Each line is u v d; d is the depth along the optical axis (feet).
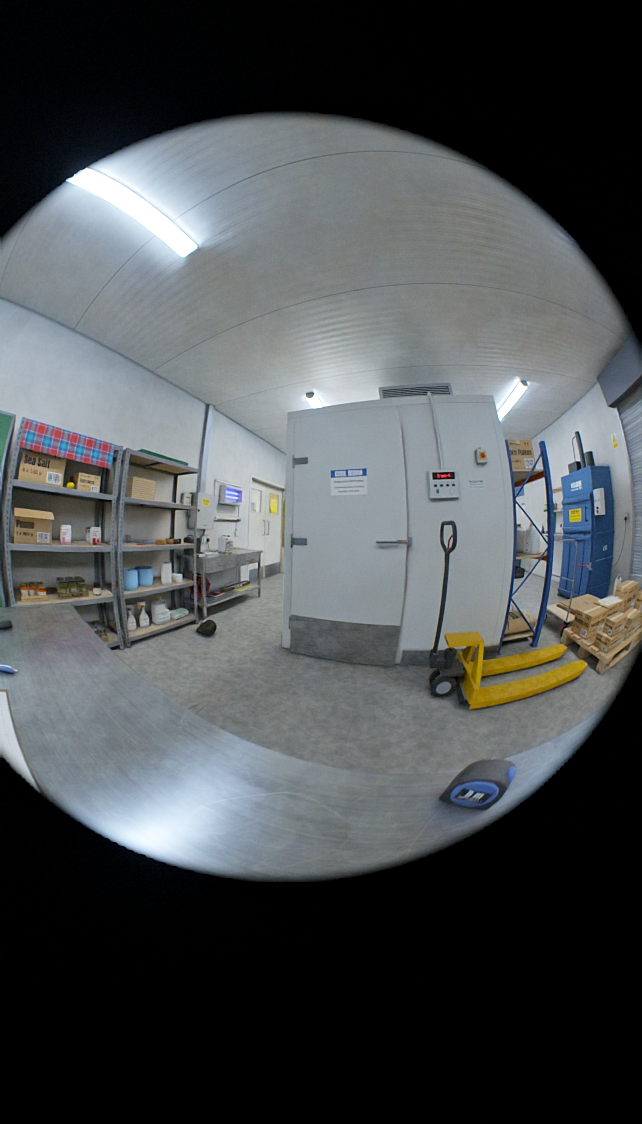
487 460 4.521
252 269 3.758
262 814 0.234
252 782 0.392
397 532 5.394
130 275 3.124
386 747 2.159
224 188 1.436
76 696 0.548
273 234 2.775
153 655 4.935
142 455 6.123
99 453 4.802
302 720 3.187
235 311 5.153
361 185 1.284
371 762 1.880
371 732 2.634
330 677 4.727
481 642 3.046
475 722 1.944
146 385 7.395
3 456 2.359
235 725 2.938
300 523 6.508
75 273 2.204
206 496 10.128
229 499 12.246
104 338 5.064
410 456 5.620
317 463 6.507
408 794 0.239
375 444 5.875
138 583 6.344
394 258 3.027
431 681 3.566
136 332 5.269
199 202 1.676
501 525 4.346
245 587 11.297
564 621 2.861
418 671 4.380
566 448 6.419
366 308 4.834
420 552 5.242
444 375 7.103
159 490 8.233
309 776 0.431
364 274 3.707
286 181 1.382
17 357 2.609
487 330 4.181
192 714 0.752
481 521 4.622
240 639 6.817
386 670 4.740
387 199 1.485
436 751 1.677
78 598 4.050
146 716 0.642
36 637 0.812
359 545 5.758
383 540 5.518
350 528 5.912
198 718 0.732
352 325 5.582
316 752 2.295
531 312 2.560
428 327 4.992
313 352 7.016
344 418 6.514
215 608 9.565
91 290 3.032
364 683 4.316
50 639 0.891
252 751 0.568
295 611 6.234
